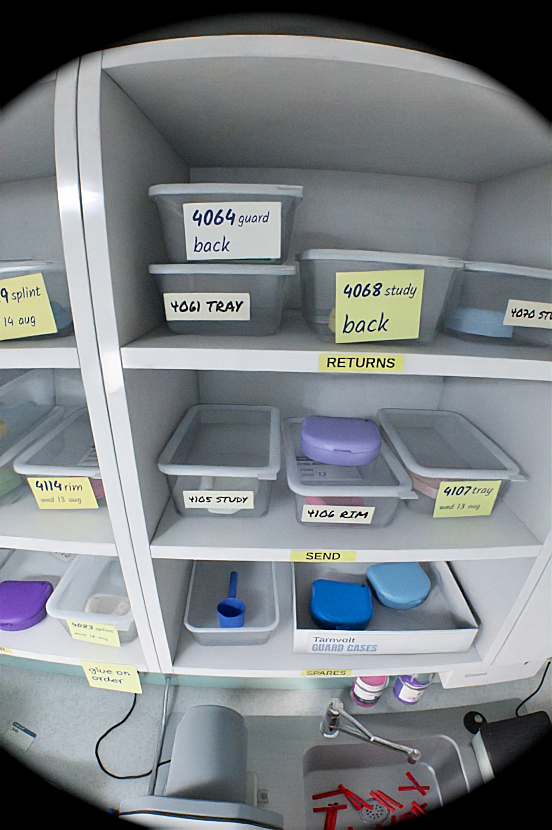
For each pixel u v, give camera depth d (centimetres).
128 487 31.4
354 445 36.1
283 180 46.5
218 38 18.1
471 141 30.1
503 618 39.8
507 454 41.3
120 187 24.5
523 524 37.5
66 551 34.6
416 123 27.8
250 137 34.1
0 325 27.6
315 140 34.4
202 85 22.7
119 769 73.7
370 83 21.5
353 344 29.0
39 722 81.2
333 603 48.6
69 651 43.2
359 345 28.7
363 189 46.8
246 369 27.0
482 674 77.0
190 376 51.7
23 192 46.3
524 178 35.8
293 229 49.1
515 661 43.2
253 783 68.8
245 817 44.5
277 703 91.8
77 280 24.3
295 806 68.2
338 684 94.5
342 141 34.3
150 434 34.2
